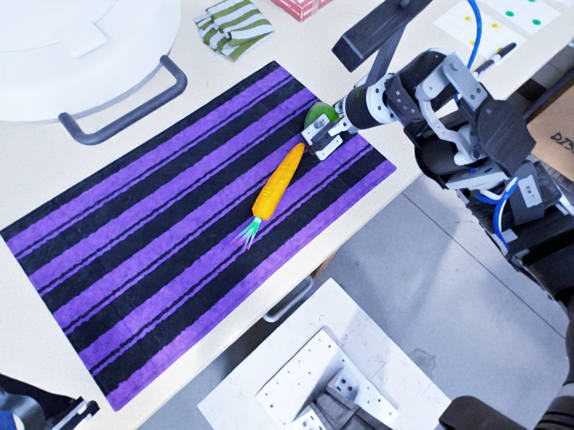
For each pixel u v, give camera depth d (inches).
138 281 18.35
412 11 13.03
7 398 11.82
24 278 18.40
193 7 26.76
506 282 54.88
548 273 11.37
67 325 17.40
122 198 20.19
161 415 46.50
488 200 13.81
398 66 24.97
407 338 51.20
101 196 20.20
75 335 17.23
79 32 8.64
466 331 51.82
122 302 17.91
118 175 20.76
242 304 18.20
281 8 26.55
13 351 17.02
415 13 13.07
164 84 23.75
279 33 25.93
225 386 31.60
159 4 9.96
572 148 52.64
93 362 16.78
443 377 49.30
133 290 18.17
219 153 21.55
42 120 9.26
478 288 54.38
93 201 20.06
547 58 25.70
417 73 13.02
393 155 22.03
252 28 24.42
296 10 25.53
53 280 18.25
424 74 12.97
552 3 28.05
